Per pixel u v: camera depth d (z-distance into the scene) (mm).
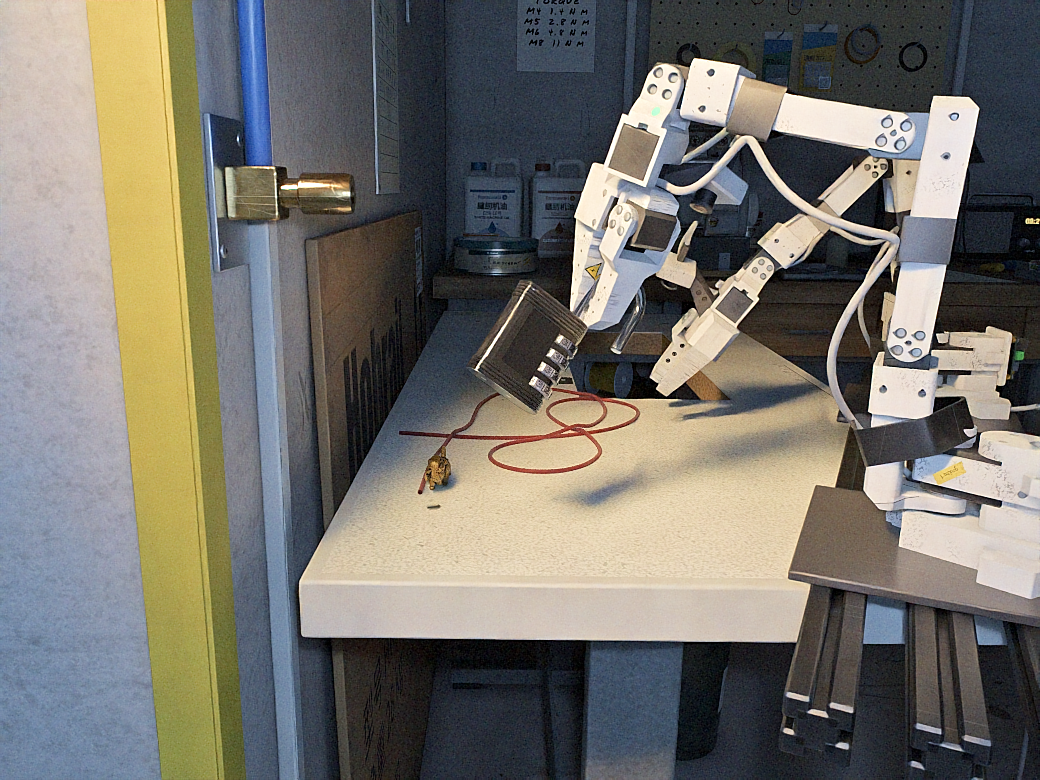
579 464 756
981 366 817
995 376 821
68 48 421
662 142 510
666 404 988
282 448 601
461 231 2392
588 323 577
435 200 2040
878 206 2266
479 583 538
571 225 2236
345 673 824
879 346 831
